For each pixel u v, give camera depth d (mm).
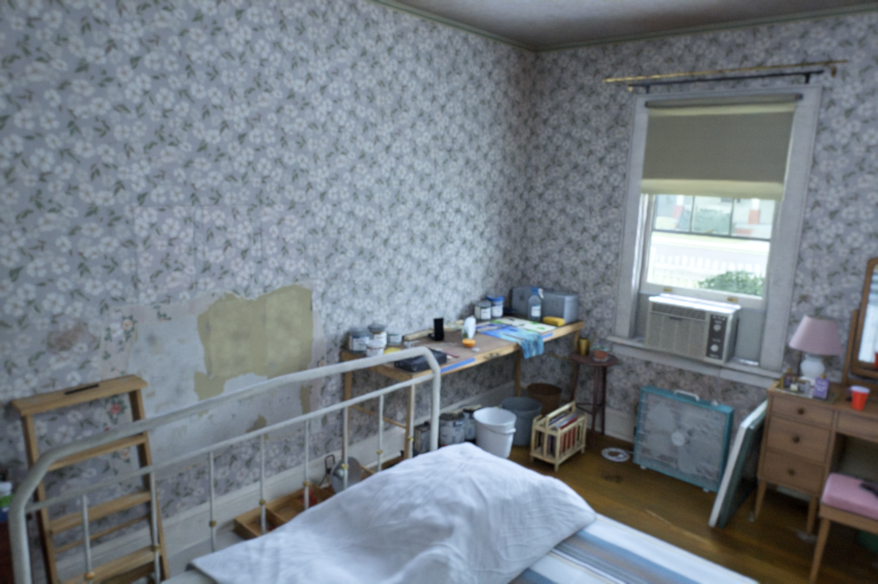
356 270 3443
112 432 1548
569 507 2021
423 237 3821
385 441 3807
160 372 2674
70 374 2400
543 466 3822
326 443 3466
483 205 4233
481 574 1695
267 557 1556
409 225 3711
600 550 1900
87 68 2287
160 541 2496
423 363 3100
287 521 3120
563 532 1953
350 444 3610
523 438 4087
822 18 3239
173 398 2737
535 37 4131
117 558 2417
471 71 3929
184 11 2522
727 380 3773
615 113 4067
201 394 2837
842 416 2976
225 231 2805
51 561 2212
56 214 2282
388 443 3830
